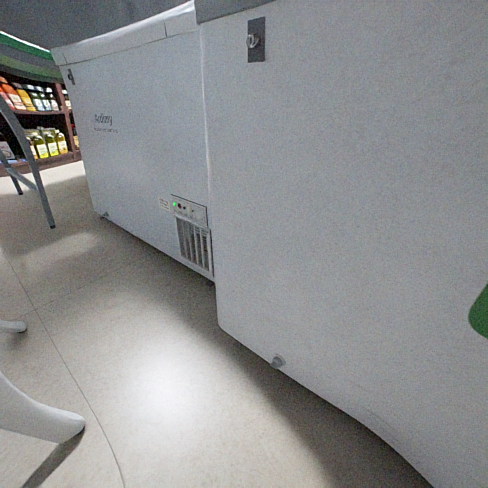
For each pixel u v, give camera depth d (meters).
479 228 0.282
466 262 0.300
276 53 0.362
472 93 0.254
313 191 0.407
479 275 0.298
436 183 0.293
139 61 0.771
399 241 0.348
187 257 0.993
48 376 0.679
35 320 0.854
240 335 0.699
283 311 0.553
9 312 0.889
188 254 1.082
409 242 0.339
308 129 0.376
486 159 0.261
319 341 0.515
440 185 0.291
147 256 1.205
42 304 0.923
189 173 0.805
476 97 0.253
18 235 1.407
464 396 0.365
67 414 0.548
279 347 0.606
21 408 0.497
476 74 0.250
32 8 1.164
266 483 0.487
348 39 0.297
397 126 0.299
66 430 0.540
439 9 0.255
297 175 0.415
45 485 0.520
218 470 0.502
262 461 0.513
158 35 0.669
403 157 0.308
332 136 0.358
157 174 0.926
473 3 0.247
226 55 0.417
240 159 0.481
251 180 0.481
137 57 0.770
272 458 0.518
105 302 0.941
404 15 0.266
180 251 1.006
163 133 0.819
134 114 0.889
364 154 0.338
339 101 0.333
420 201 0.312
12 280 1.049
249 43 0.369
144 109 0.840
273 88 0.388
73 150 2.915
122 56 0.819
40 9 1.180
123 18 1.375
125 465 0.515
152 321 0.863
